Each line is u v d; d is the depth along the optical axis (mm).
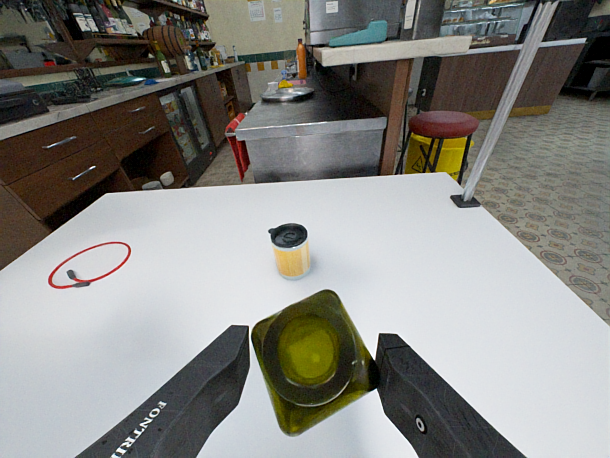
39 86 1566
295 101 1146
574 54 3017
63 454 314
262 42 4711
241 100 4498
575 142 2642
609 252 1386
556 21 2864
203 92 2853
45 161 1104
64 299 525
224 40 4688
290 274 499
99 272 585
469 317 418
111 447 62
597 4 4120
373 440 301
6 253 1208
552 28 2906
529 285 459
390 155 883
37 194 1063
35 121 1067
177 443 71
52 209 1120
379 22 703
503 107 524
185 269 569
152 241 668
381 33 718
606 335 377
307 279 515
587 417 302
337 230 640
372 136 840
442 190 758
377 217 672
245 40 4690
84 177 1288
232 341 101
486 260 517
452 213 659
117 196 912
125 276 567
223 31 4600
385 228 631
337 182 858
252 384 362
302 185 861
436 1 667
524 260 509
